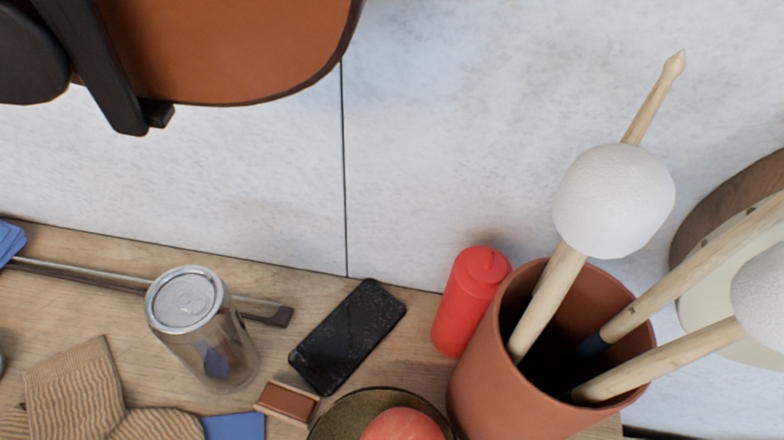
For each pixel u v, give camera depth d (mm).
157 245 604
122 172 491
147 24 188
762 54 283
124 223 579
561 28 290
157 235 591
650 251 457
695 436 903
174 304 386
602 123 343
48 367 510
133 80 214
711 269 275
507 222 456
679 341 233
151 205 535
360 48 324
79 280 563
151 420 487
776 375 633
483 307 432
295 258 582
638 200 169
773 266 167
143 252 598
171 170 474
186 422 487
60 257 587
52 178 522
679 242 416
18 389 500
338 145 406
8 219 612
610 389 295
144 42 196
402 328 564
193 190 497
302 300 576
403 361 542
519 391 327
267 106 382
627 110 330
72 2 164
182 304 386
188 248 606
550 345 479
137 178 495
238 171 458
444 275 558
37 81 192
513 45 304
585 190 176
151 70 207
